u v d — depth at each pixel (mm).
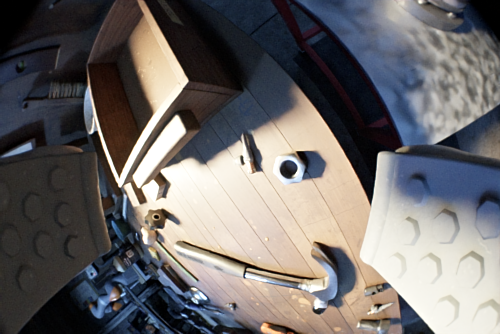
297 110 153
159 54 172
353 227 175
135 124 247
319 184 174
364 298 206
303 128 158
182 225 314
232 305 359
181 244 322
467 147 436
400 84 180
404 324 1115
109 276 2757
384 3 99
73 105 268
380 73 190
